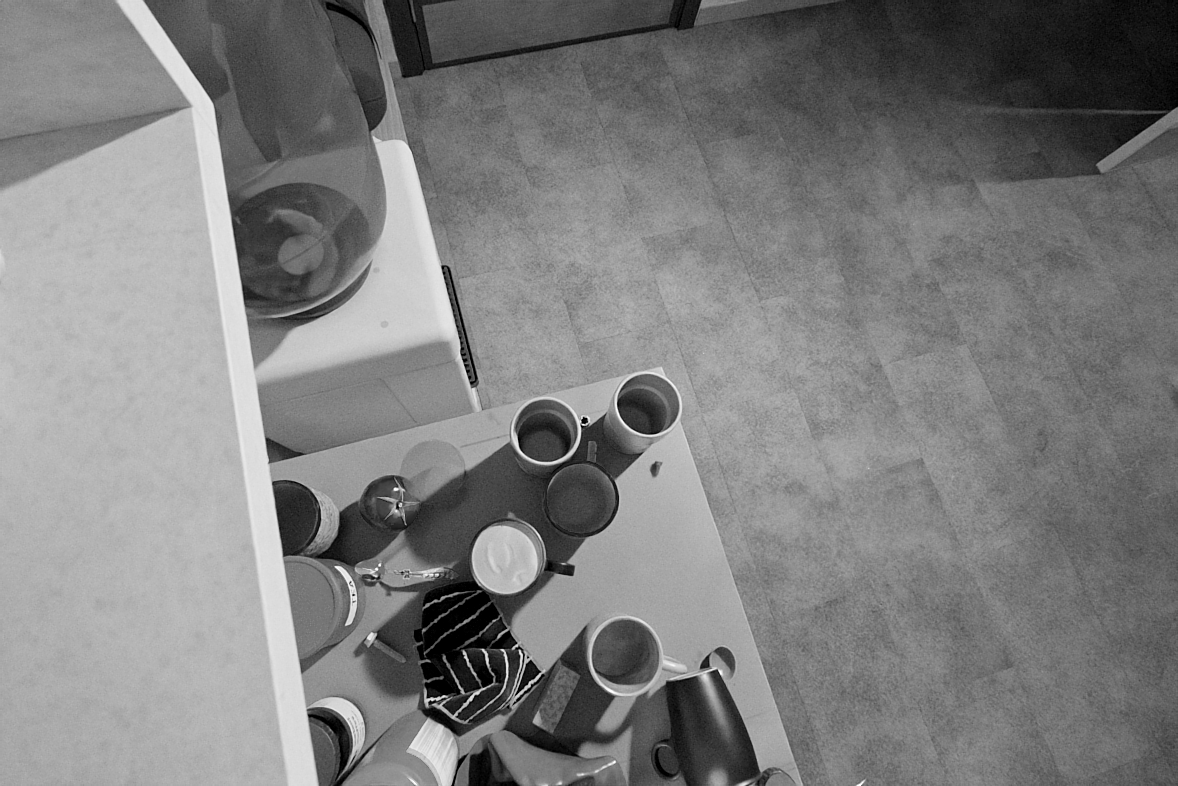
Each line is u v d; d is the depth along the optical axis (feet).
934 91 6.893
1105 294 6.290
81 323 0.594
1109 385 6.004
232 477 0.562
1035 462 5.734
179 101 0.660
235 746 0.503
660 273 6.047
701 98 6.669
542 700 2.071
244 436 0.580
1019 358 6.026
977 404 5.863
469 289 5.875
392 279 2.364
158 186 0.640
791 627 5.189
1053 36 7.232
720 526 5.390
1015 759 5.008
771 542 5.378
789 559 5.347
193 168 0.648
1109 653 5.289
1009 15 7.282
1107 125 6.908
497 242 6.033
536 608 2.280
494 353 5.710
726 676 2.231
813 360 5.887
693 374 5.772
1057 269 6.338
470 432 2.450
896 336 6.012
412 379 2.651
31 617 0.520
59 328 0.591
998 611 5.331
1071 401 5.931
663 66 6.759
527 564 1.992
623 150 6.421
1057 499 5.647
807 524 5.442
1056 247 6.413
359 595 2.162
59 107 0.628
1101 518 5.622
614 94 6.614
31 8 0.532
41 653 0.513
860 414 5.762
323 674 2.175
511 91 6.544
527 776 1.882
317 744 1.759
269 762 0.501
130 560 0.537
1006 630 5.290
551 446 2.432
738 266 6.121
